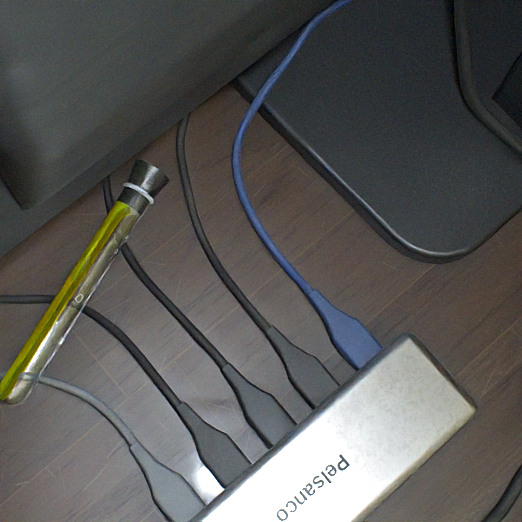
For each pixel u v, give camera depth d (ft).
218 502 1.278
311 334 1.413
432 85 1.470
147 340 1.396
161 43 0.624
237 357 1.398
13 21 0.478
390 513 1.355
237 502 1.276
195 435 1.316
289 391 1.390
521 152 1.420
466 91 1.347
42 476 1.339
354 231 1.458
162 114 0.985
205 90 1.019
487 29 1.499
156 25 0.598
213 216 1.450
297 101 1.450
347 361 1.406
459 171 1.437
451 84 1.472
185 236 1.440
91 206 1.443
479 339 1.427
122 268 1.421
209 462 1.306
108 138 0.809
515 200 1.430
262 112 1.465
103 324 1.378
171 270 1.425
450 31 1.495
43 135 0.616
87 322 1.398
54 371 1.377
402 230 1.408
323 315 1.373
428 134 1.449
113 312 1.404
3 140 0.624
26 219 0.952
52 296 1.392
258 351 1.402
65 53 0.543
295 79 1.459
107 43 0.570
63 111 0.602
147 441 1.360
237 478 1.302
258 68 1.459
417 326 1.426
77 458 1.348
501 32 1.499
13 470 1.339
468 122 1.458
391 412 1.319
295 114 1.444
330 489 1.288
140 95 0.678
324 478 1.291
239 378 1.340
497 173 1.439
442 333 1.426
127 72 0.623
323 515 1.279
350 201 1.439
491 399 1.405
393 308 1.431
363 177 1.425
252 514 1.273
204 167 1.469
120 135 0.870
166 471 1.302
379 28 1.489
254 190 1.465
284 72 1.460
